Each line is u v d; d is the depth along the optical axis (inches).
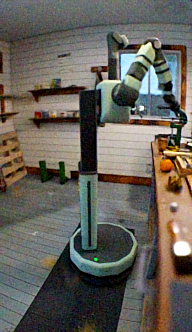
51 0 62.97
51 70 109.25
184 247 17.43
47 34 102.48
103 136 112.94
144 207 90.40
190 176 35.09
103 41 95.53
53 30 98.94
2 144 119.61
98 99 41.36
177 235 19.50
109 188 112.01
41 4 65.59
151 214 69.55
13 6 63.71
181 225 22.00
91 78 104.29
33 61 110.50
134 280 50.38
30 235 71.57
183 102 93.07
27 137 128.46
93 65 101.56
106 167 118.35
